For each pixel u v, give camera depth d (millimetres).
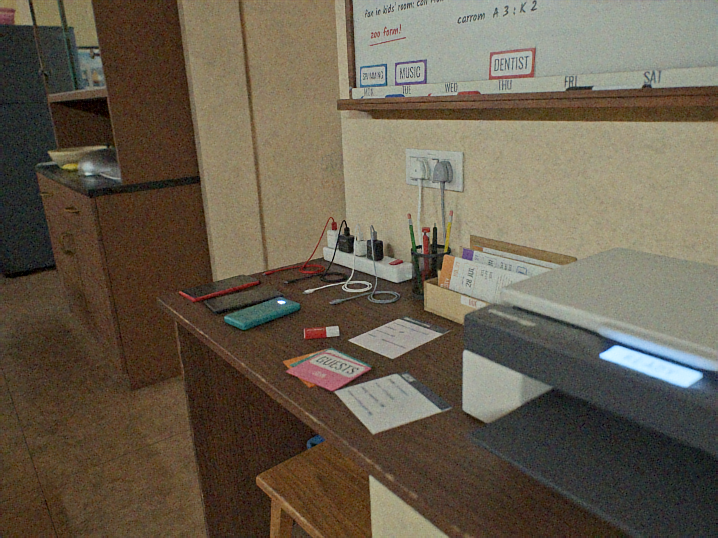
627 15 843
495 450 573
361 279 1294
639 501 494
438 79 1171
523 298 694
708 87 722
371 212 1472
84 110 3154
